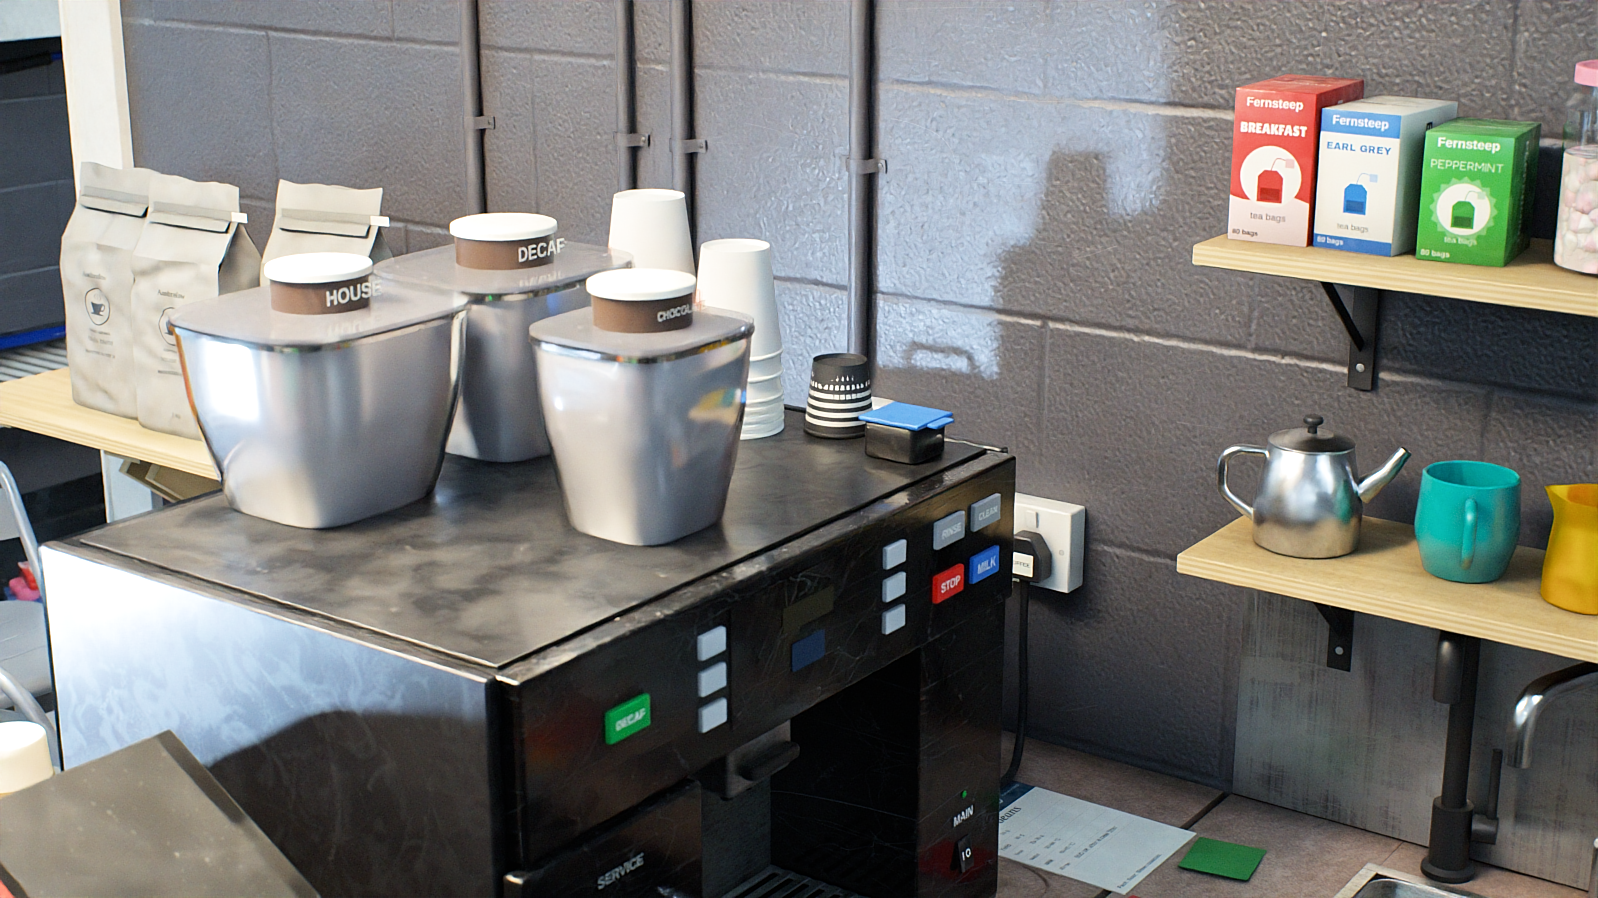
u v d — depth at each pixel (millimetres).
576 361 1508
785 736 1661
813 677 1575
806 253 2320
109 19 2883
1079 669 2237
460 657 1347
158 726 1519
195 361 1565
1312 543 1884
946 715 1763
